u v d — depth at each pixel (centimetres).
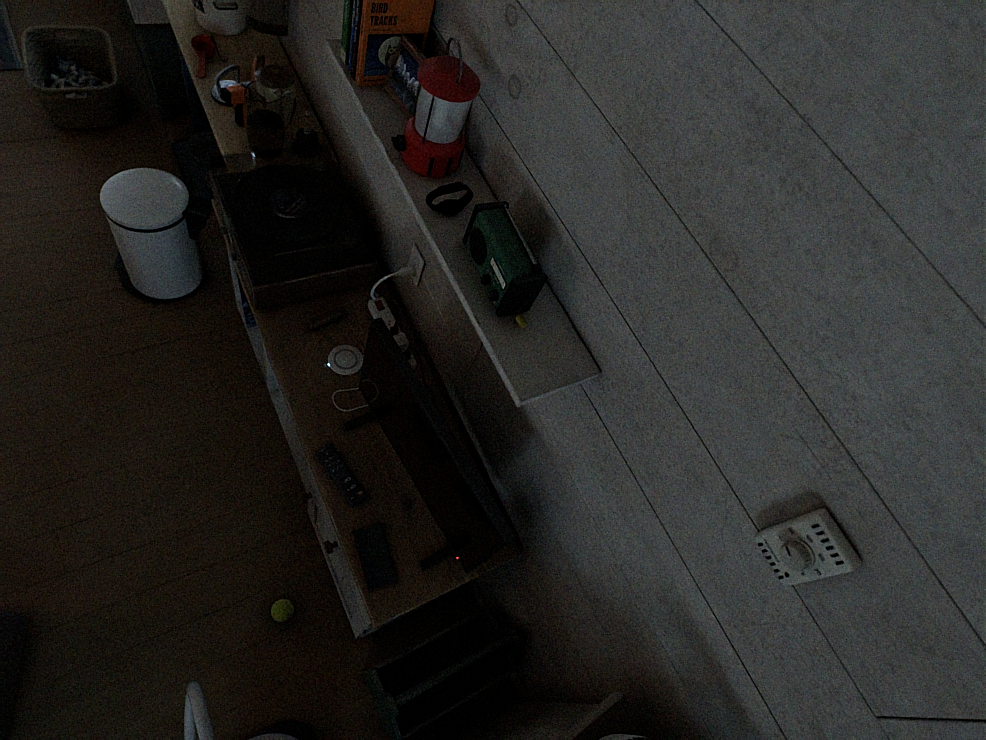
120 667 160.0
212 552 181.0
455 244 104.8
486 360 138.7
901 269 54.8
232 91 173.2
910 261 53.9
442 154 106.4
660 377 88.5
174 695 160.6
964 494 55.5
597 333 98.9
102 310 207.9
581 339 103.3
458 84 96.0
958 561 57.7
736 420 77.8
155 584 172.2
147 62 238.7
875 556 65.5
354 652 179.2
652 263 83.1
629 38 74.9
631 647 118.4
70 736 149.7
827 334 63.2
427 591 137.9
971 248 49.4
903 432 59.0
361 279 170.3
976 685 59.5
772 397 71.8
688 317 80.1
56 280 208.1
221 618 173.0
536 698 176.4
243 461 197.3
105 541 173.7
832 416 65.4
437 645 181.9
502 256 93.8
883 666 68.5
